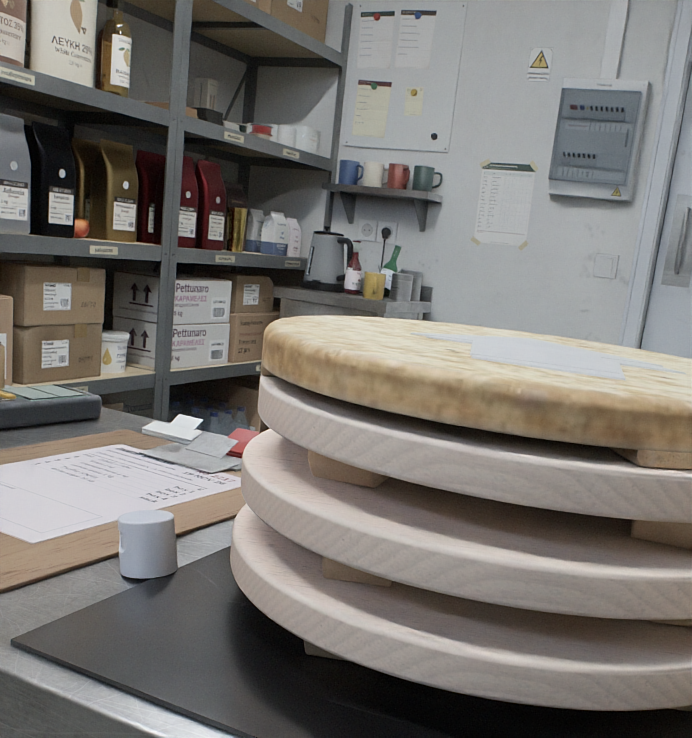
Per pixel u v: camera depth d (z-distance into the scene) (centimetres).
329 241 322.1
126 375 263.8
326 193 351.3
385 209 341.8
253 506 40.6
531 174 315.2
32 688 35.8
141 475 65.7
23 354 228.3
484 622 36.7
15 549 48.6
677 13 283.1
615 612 33.3
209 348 300.8
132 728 33.7
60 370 241.6
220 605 44.7
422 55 323.1
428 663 34.3
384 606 37.1
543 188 314.4
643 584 33.1
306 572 39.8
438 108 324.4
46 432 76.5
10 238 212.1
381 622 35.5
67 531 52.2
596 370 38.8
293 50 332.2
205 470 68.4
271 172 360.1
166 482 64.7
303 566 40.5
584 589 32.9
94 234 255.0
